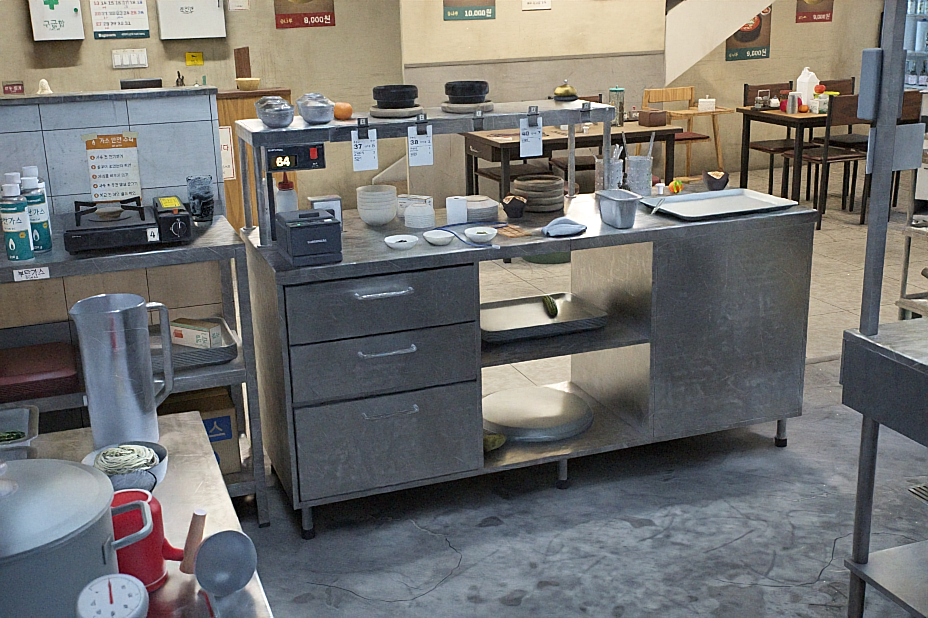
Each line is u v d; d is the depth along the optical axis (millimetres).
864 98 2380
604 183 3624
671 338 3518
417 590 2992
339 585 3028
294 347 3065
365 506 3479
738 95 8986
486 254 3198
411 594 2973
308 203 3427
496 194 7435
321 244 3032
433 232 3303
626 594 2946
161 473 1668
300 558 3176
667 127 6595
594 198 3867
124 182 3405
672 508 3413
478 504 3471
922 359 2330
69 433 1934
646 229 3371
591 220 3517
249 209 3500
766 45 8951
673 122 8841
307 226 3004
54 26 6947
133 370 1799
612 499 3481
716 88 8897
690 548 3173
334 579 3059
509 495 3526
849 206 7547
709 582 2994
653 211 3626
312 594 2987
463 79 7141
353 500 3522
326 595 2980
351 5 7699
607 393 3836
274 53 7601
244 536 1424
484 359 3346
